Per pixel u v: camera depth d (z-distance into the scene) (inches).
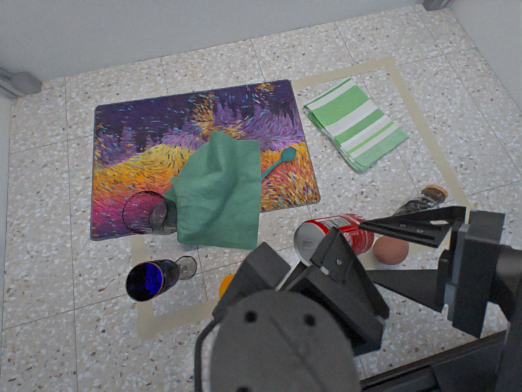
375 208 18.15
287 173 18.82
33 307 15.92
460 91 21.44
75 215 17.79
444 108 20.89
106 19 17.88
